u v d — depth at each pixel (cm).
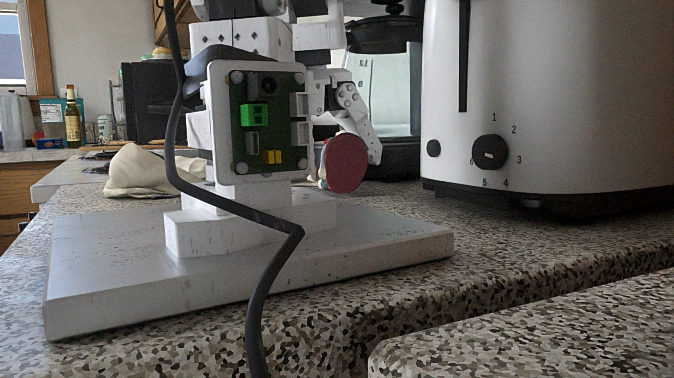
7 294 20.2
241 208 18.7
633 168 29.6
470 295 19.6
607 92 28.3
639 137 29.5
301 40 40.7
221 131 19.7
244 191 21.0
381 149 46.6
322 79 41.1
